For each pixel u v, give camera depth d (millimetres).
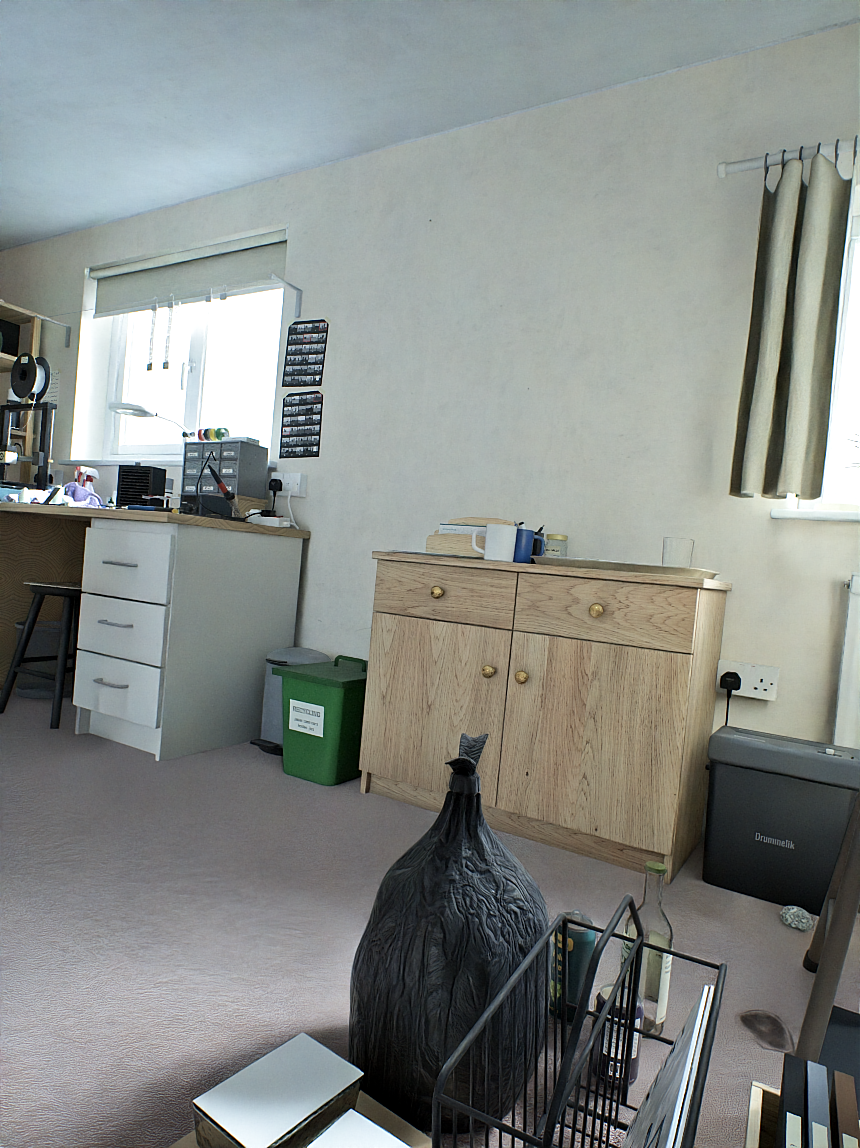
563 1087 575
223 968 1155
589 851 1756
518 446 2274
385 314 2549
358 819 1871
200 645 2306
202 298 3096
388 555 2016
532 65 2085
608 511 2121
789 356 1806
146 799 1876
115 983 1091
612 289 2128
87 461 3361
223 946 1218
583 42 1978
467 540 2171
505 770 1832
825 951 963
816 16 1818
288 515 2764
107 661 2319
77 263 3496
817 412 1764
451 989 836
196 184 2952
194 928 1267
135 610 2252
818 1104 652
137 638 2244
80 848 1547
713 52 1971
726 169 1825
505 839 1824
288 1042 866
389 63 2132
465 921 860
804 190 1795
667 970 1075
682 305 2024
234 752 2382
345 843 1705
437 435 2428
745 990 1230
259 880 1473
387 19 1960
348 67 2165
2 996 1036
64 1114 836
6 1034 959
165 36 2104
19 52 2234
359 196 2618
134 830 1669
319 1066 830
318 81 2242
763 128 1924
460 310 2392
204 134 2588
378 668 2040
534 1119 828
